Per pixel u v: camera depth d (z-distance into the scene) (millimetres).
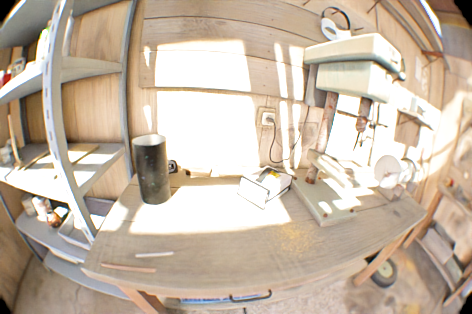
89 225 339
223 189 595
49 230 426
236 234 409
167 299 621
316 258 342
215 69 567
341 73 391
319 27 521
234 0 447
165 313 527
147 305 394
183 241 365
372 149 877
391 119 778
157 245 338
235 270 310
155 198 448
